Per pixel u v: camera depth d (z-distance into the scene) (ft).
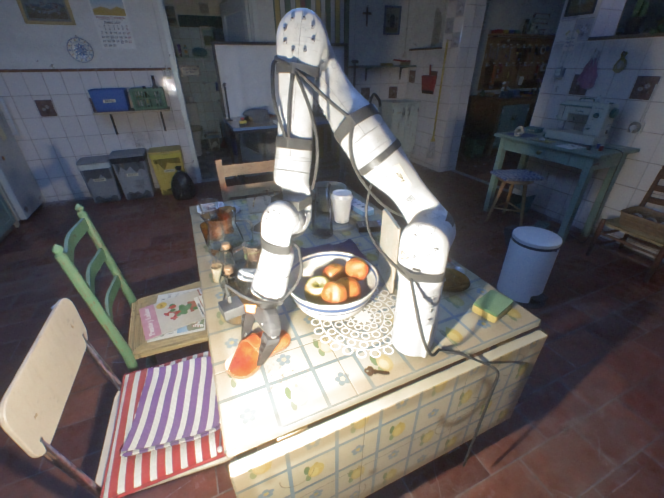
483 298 2.810
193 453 2.624
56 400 2.303
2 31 9.392
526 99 16.071
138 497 3.709
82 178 11.816
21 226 9.981
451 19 12.237
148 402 2.973
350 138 1.859
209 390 3.060
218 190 12.710
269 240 2.035
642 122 7.678
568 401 4.721
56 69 10.208
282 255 2.063
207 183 13.464
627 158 8.198
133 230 9.692
